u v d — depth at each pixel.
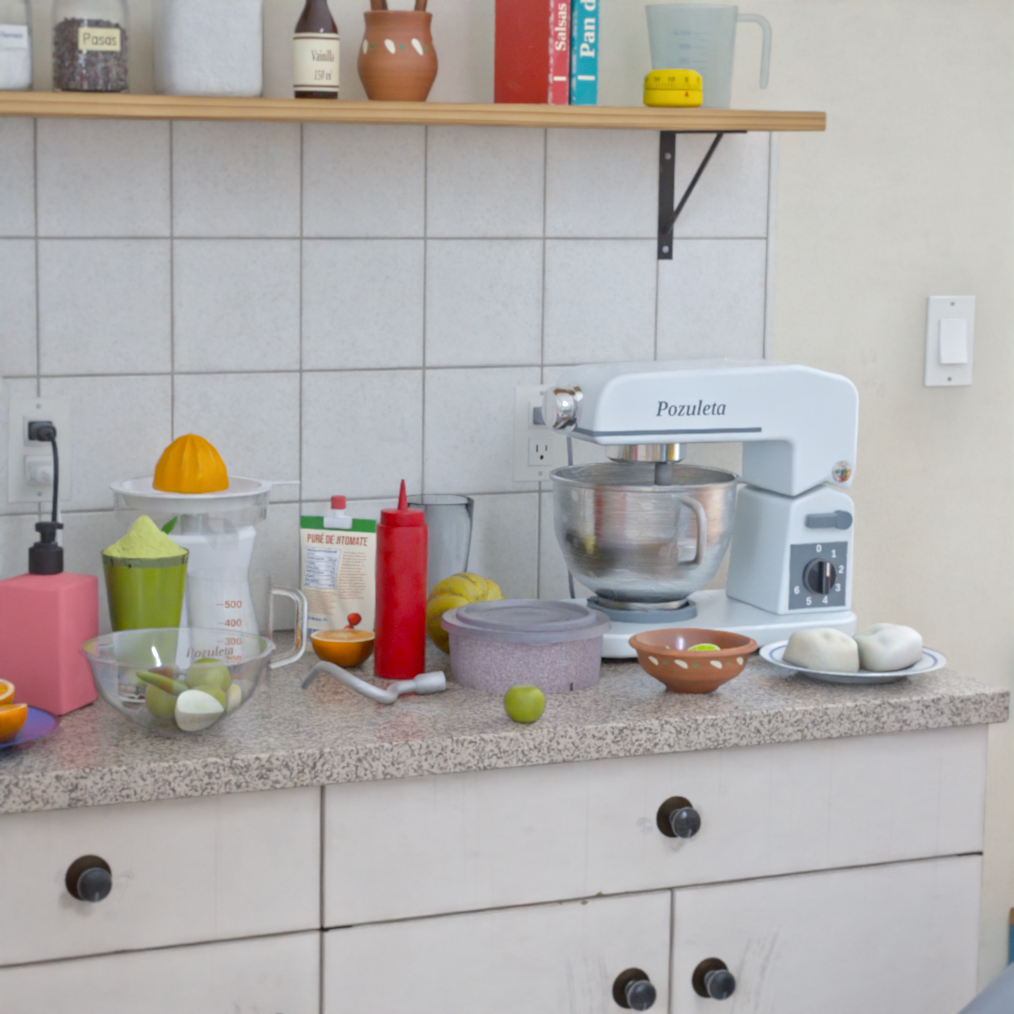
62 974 2.234
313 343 2.787
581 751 2.376
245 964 2.305
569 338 2.913
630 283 2.936
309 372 2.790
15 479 2.670
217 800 2.271
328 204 2.771
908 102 3.059
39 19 2.619
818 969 2.563
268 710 2.422
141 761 2.212
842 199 3.040
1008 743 3.253
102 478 2.710
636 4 2.894
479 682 2.528
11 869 2.202
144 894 2.255
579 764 2.417
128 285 2.693
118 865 2.241
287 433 2.789
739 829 2.501
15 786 2.157
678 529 2.674
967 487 3.172
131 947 2.257
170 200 2.698
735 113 2.719
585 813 2.427
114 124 2.662
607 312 2.929
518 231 2.869
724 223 2.975
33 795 2.164
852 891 2.566
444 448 2.869
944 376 3.128
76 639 2.394
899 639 2.623
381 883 2.349
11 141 2.621
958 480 3.165
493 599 2.680
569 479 2.704
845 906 2.565
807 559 2.786
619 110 2.662
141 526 2.427
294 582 2.817
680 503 2.669
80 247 2.666
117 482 2.613
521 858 2.406
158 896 2.261
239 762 2.237
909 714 2.522
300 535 2.812
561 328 2.908
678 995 2.499
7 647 2.387
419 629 2.570
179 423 2.737
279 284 2.761
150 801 2.245
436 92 2.809
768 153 2.986
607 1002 2.467
